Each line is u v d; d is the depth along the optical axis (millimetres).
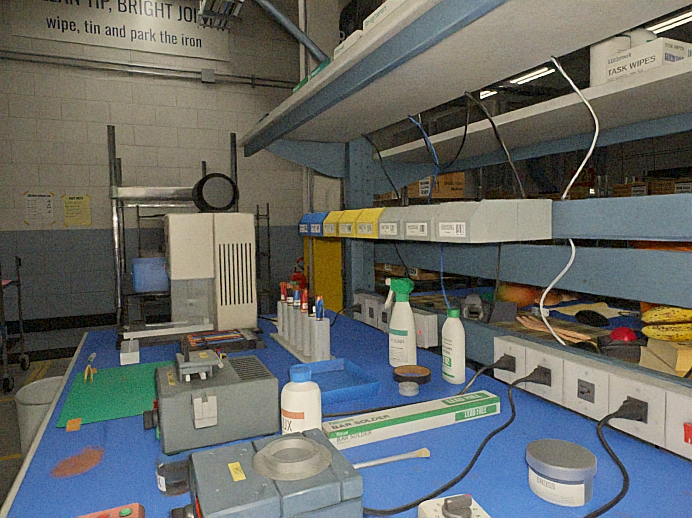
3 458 2550
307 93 1094
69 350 4512
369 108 1248
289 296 1430
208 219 1506
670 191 3490
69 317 4472
